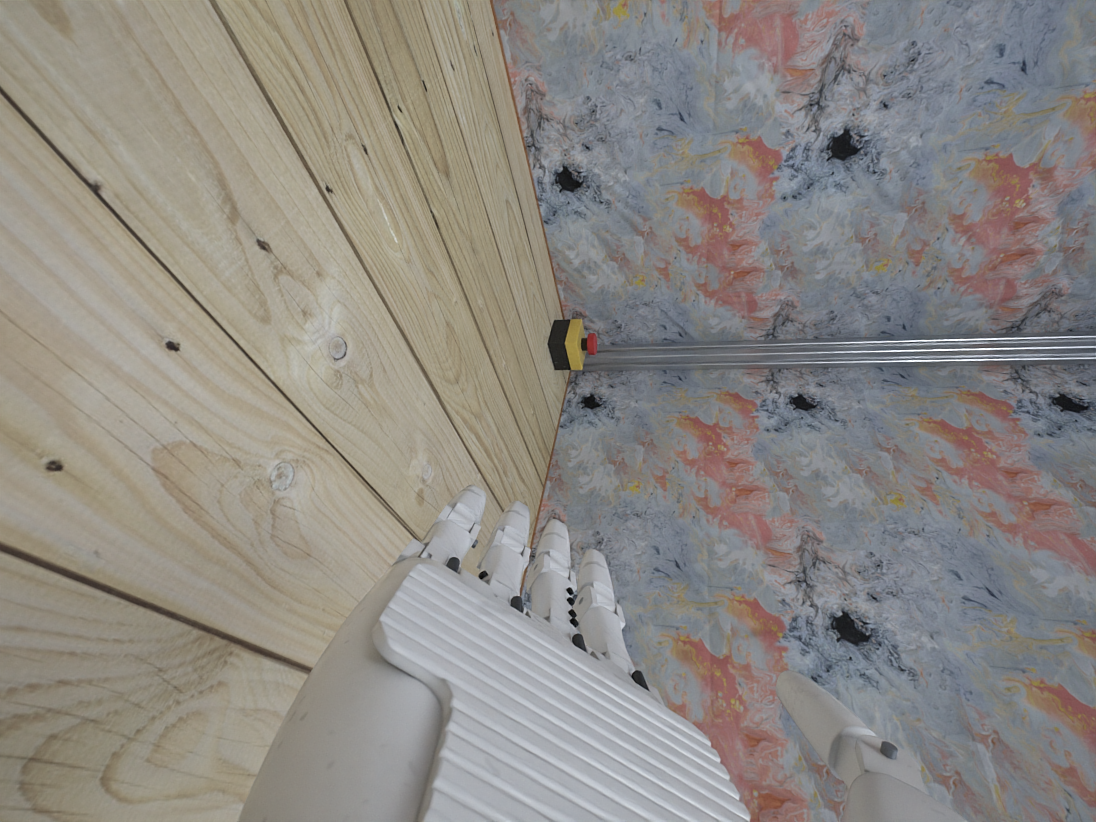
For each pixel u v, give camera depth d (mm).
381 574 370
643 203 722
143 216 204
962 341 791
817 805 480
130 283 199
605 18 557
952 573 595
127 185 197
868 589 603
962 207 646
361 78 341
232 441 246
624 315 895
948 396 767
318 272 303
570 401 928
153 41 206
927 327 799
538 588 151
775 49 552
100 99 188
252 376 257
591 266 824
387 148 372
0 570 161
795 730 523
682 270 799
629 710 84
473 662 69
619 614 162
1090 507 614
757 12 529
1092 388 725
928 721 506
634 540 710
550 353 837
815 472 725
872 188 648
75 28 179
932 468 692
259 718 263
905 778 96
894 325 807
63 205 177
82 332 183
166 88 212
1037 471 658
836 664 556
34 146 169
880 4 506
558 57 596
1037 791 455
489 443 577
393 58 378
